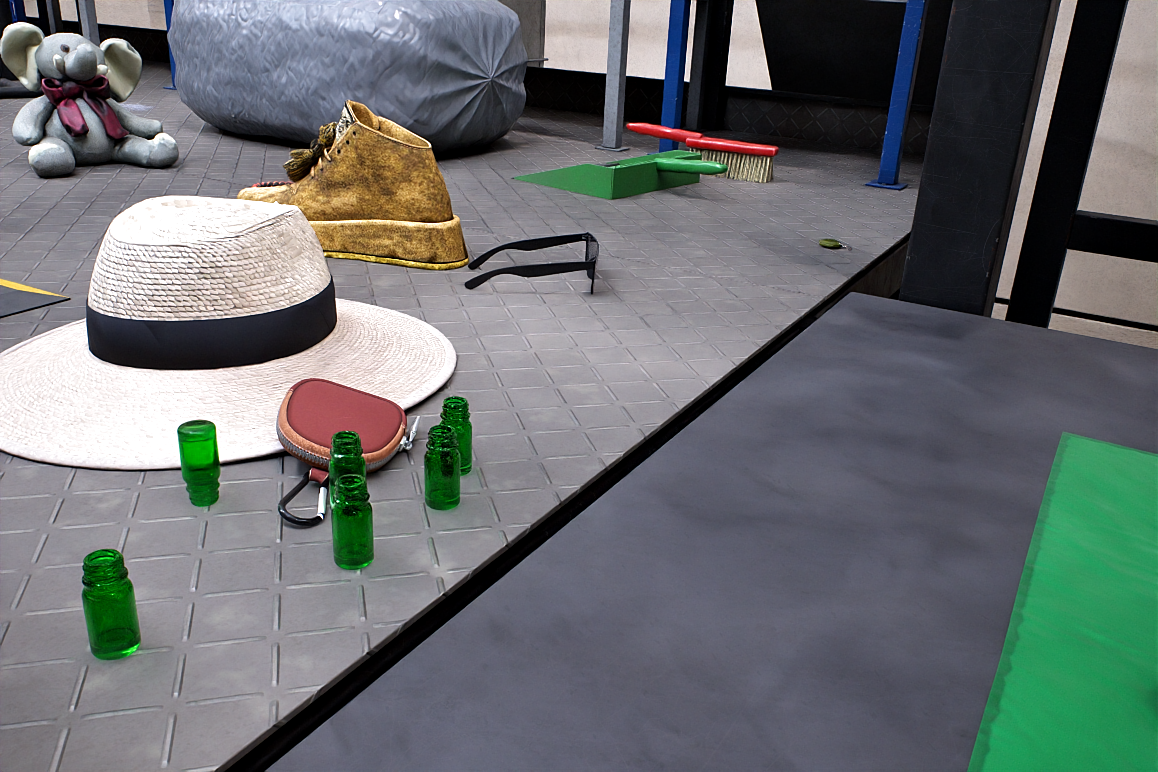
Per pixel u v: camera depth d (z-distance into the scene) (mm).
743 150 1699
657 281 1097
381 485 629
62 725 419
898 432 746
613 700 450
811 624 512
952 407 797
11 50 1511
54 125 1514
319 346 767
